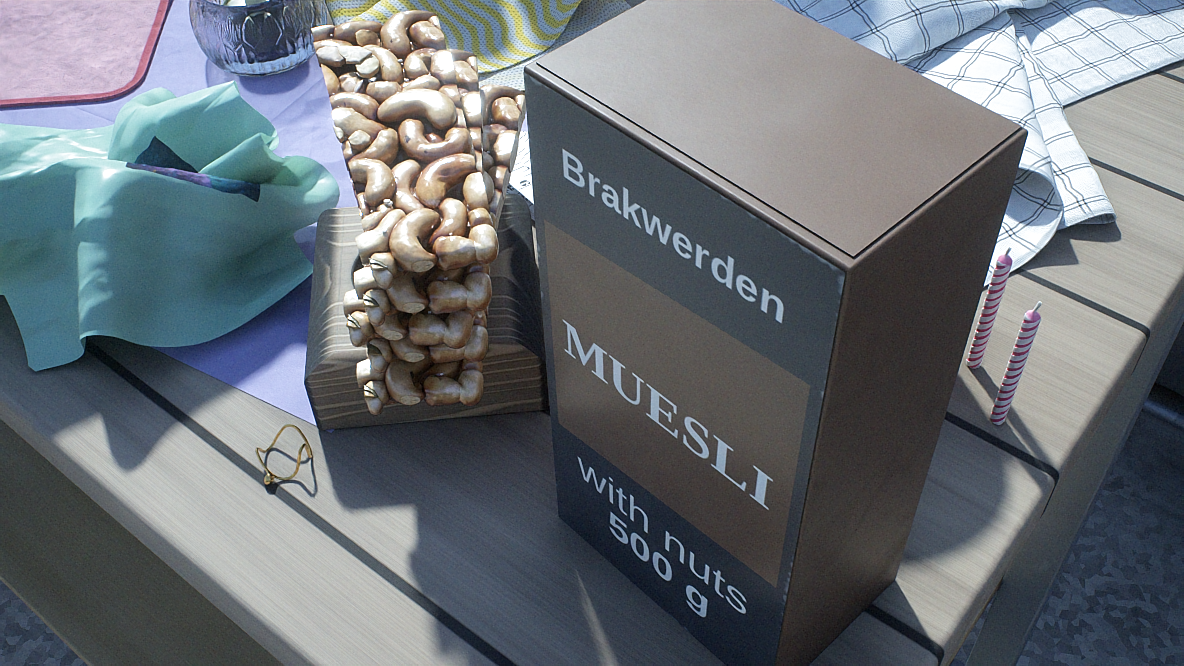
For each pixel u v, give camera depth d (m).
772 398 0.282
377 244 0.372
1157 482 1.443
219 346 0.487
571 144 0.290
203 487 0.439
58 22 0.656
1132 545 1.383
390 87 0.419
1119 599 1.335
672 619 0.398
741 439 0.303
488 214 0.381
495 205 0.425
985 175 0.262
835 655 0.387
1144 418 1.511
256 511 0.431
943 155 0.261
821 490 0.298
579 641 0.393
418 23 0.444
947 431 0.449
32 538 1.115
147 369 0.480
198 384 0.474
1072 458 0.445
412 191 0.393
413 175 0.396
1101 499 1.428
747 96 0.277
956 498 0.428
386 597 0.406
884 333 0.270
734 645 0.372
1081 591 1.344
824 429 0.275
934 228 0.257
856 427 0.291
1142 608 1.326
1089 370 0.467
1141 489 1.436
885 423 0.305
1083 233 0.521
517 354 0.435
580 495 0.401
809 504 0.297
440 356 0.401
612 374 0.337
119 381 0.476
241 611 0.410
